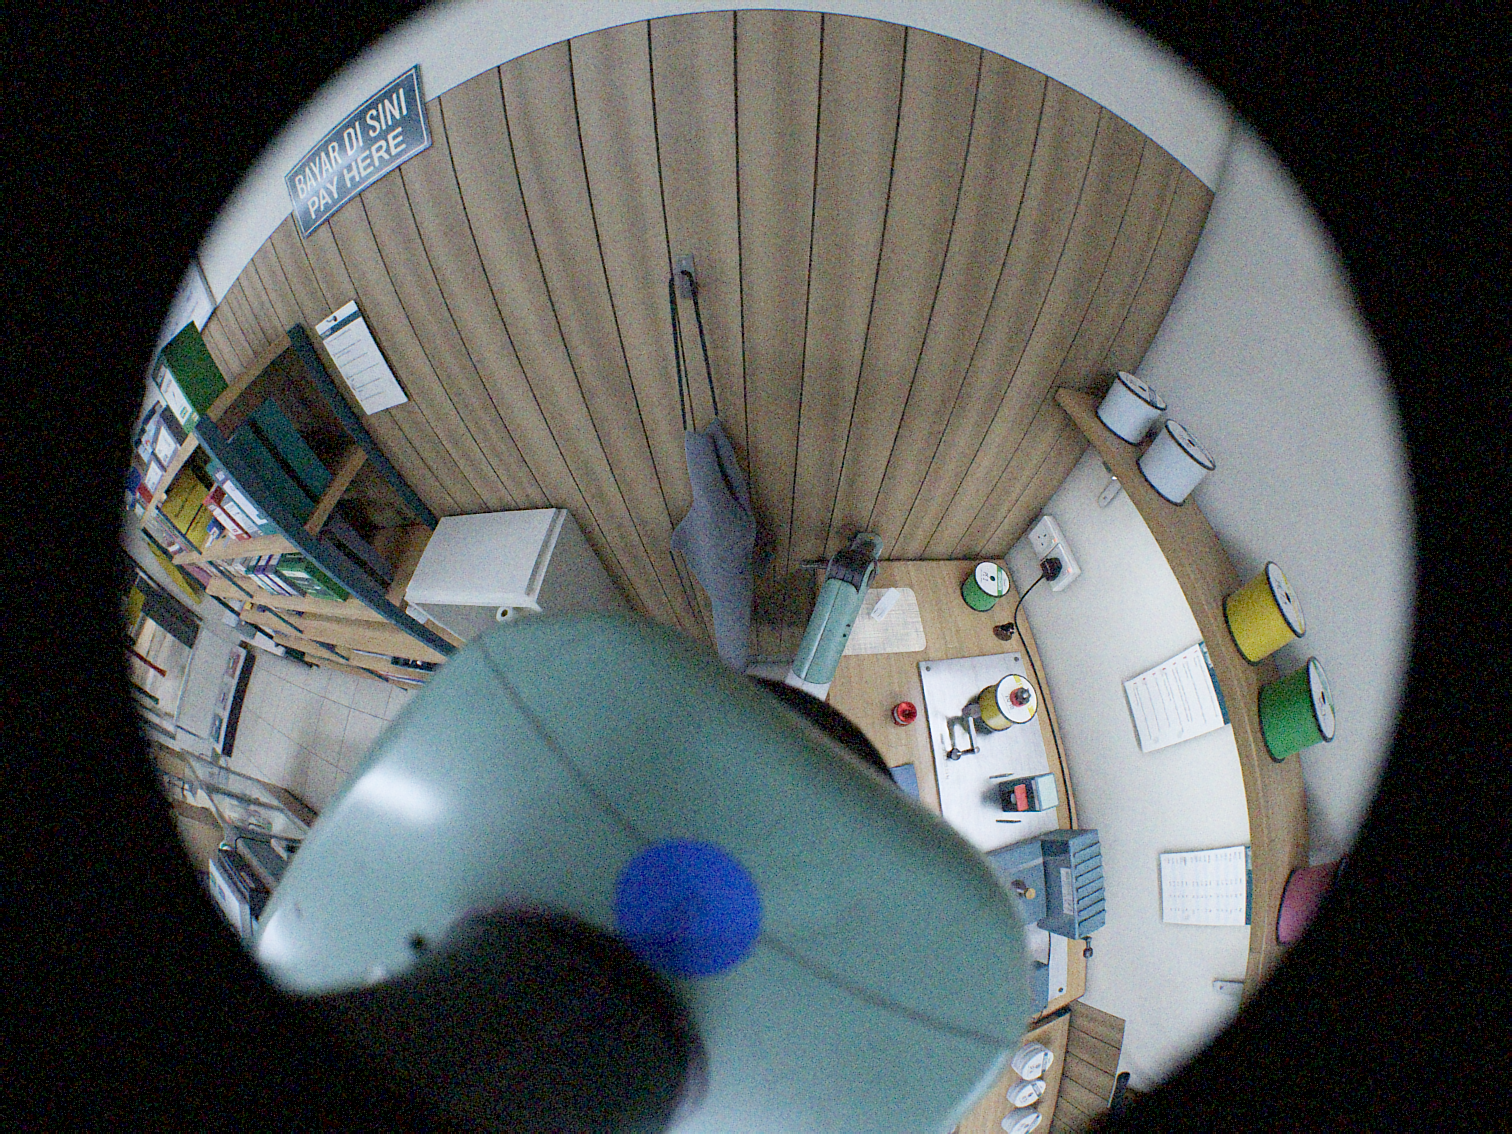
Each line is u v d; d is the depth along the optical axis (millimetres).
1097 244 316
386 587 682
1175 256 274
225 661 1113
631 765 71
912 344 509
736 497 689
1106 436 456
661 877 58
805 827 65
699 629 1381
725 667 92
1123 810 475
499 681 79
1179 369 375
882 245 387
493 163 238
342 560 533
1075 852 452
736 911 55
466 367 482
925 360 530
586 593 898
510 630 88
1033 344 481
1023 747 700
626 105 222
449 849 54
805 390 585
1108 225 285
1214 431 332
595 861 59
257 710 1158
